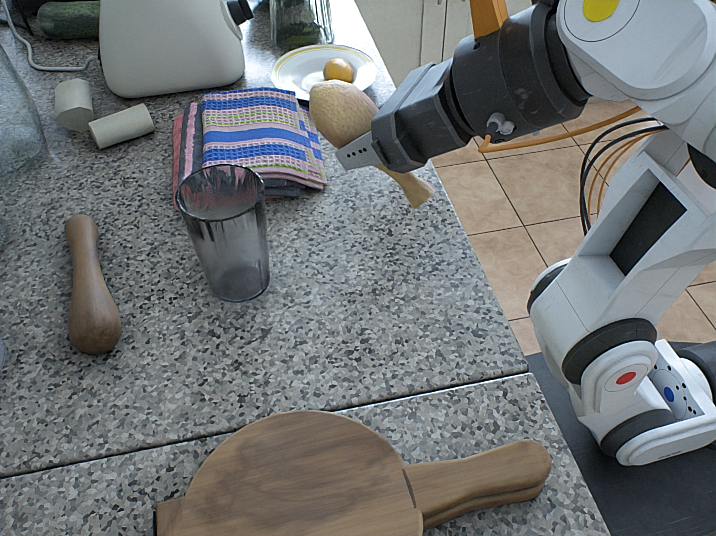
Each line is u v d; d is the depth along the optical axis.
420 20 1.972
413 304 0.625
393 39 1.999
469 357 0.582
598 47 0.403
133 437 0.536
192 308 0.628
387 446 0.481
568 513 0.485
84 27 0.971
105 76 0.858
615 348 0.889
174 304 0.632
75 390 0.569
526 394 0.555
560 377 1.175
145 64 0.836
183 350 0.595
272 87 0.892
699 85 0.369
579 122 2.344
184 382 0.571
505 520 0.483
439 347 0.590
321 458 0.476
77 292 0.595
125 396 0.563
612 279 0.902
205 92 0.888
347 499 0.454
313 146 0.787
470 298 0.629
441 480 0.462
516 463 0.469
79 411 0.554
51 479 0.513
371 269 0.658
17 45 0.990
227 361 0.585
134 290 0.646
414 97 0.529
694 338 1.687
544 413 0.542
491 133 0.469
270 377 0.573
